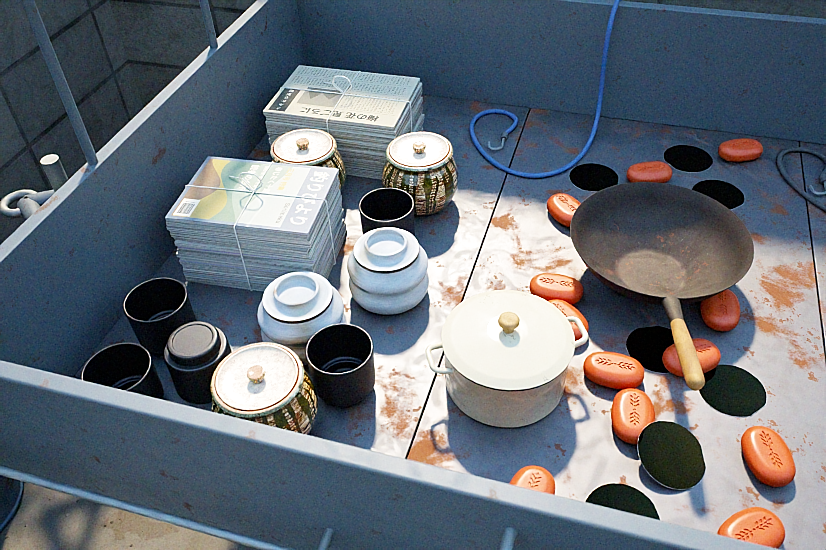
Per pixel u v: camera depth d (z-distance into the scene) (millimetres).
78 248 1137
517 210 1445
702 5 1690
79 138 1114
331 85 1563
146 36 2208
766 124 1577
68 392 828
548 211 1440
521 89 1689
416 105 1576
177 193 1372
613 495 998
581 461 1038
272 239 1211
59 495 1658
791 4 1634
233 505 900
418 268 1214
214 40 1412
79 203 1121
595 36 1555
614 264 1317
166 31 2174
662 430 1042
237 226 1206
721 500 988
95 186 1150
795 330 1199
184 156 1373
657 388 1125
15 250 1015
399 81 1565
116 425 843
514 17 1578
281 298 1147
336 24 1713
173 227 1236
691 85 1567
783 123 1565
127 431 845
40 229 1053
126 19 2186
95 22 2122
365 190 1509
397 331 1227
